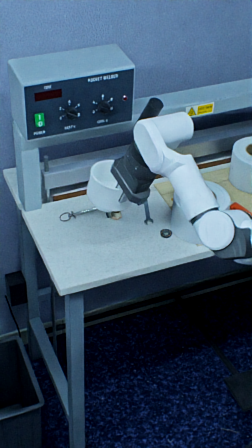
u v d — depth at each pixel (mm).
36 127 1840
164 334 2854
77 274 1864
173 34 2209
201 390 2652
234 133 2220
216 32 2267
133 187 1662
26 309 2574
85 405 2583
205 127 2490
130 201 1686
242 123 2460
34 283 2482
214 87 2115
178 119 1553
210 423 2544
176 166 1506
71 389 2127
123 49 2172
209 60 2322
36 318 2586
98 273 1869
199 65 2319
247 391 2452
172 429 2519
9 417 2159
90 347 2789
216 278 3006
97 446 2456
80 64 1835
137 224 2027
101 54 1882
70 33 2070
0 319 2669
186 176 1503
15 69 1802
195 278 2971
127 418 2547
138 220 2041
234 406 2603
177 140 1560
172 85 2325
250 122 2467
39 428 2255
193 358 2766
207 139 2189
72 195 2116
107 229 2006
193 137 2381
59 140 1936
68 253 1924
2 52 2024
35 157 1945
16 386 2511
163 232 1998
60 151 2310
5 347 2373
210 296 3025
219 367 2737
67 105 1836
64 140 1942
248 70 2411
